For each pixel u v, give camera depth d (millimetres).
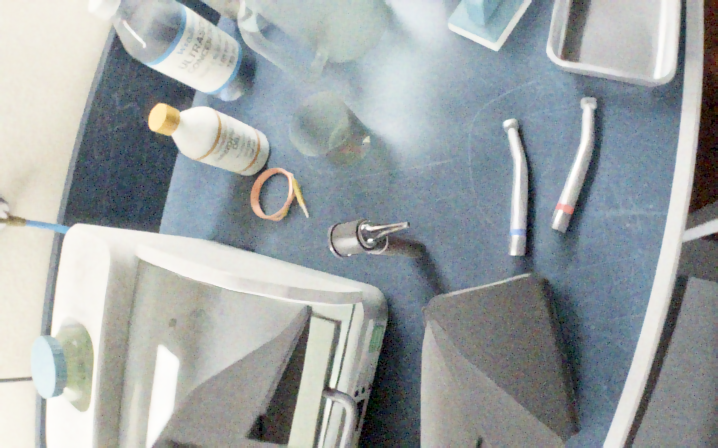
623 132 343
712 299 745
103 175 487
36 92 399
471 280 391
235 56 494
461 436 104
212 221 541
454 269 400
